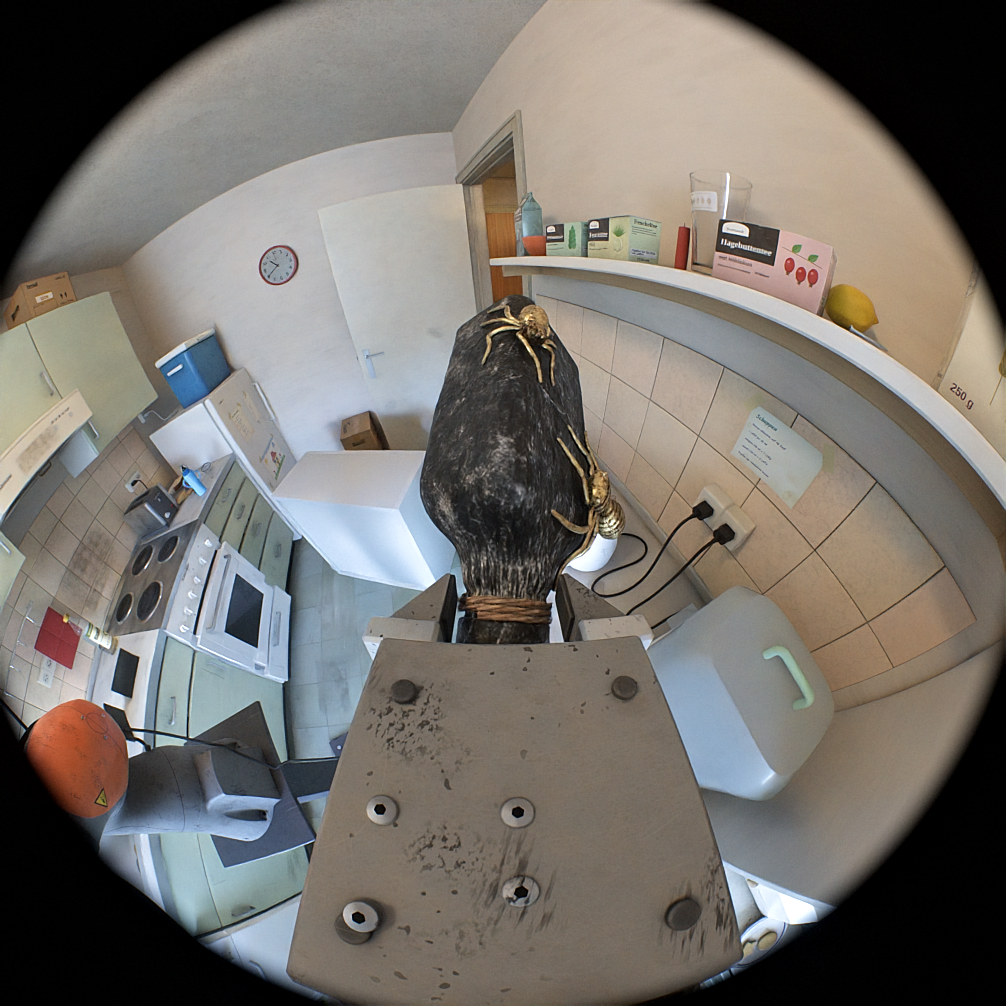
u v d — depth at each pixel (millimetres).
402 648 65
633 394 619
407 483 1094
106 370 446
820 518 252
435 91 414
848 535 205
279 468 1685
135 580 626
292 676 1189
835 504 224
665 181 262
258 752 307
